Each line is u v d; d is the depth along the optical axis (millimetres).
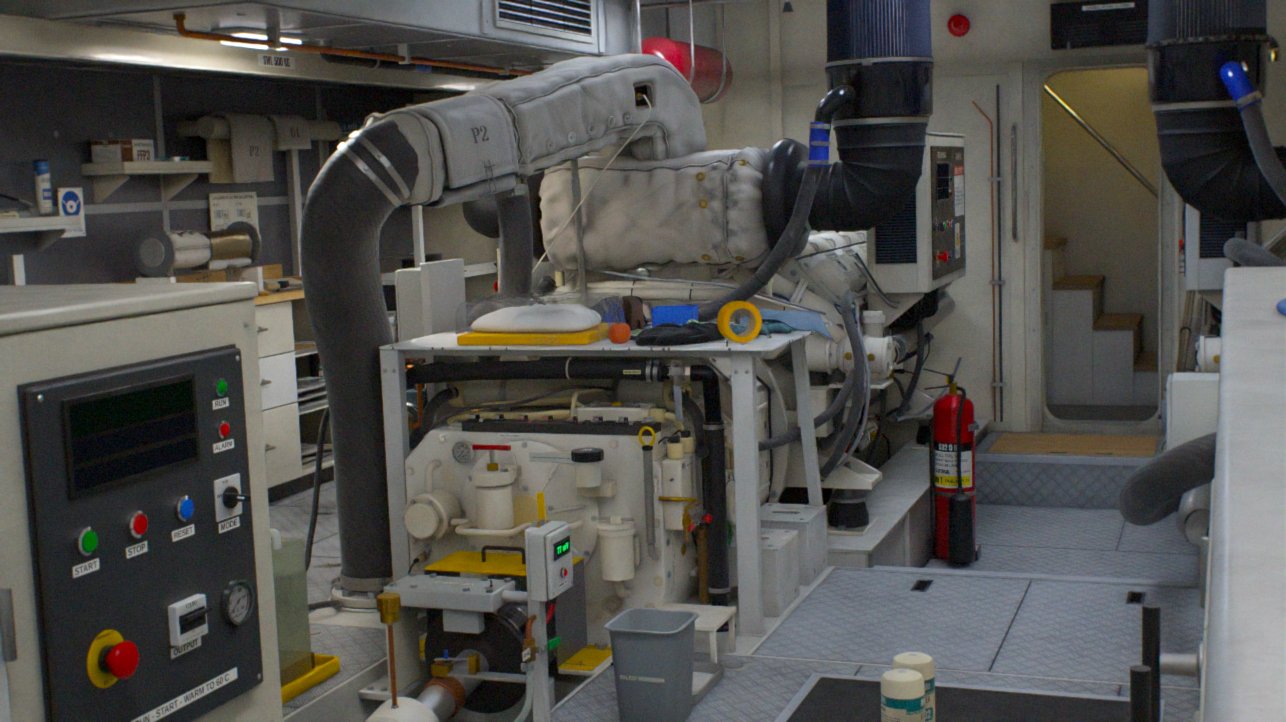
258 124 6602
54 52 4321
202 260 5982
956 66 7249
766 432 5072
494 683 4024
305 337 7088
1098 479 6635
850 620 4376
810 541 4771
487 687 4036
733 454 4643
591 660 4090
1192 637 4101
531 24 5580
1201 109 4499
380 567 4683
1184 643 4054
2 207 5501
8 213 5357
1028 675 3852
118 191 6075
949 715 3586
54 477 1555
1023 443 7032
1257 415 648
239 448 1846
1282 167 4294
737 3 7579
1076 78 8470
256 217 6908
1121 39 6868
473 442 4369
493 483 4169
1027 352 7295
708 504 4293
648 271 6149
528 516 4301
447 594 3926
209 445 1791
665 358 4885
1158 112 4616
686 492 4214
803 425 4811
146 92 6229
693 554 4443
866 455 7628
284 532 5784
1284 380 744
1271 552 424
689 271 5667
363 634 4422
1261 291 1230
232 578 1834
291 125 6839
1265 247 6032
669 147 5075
